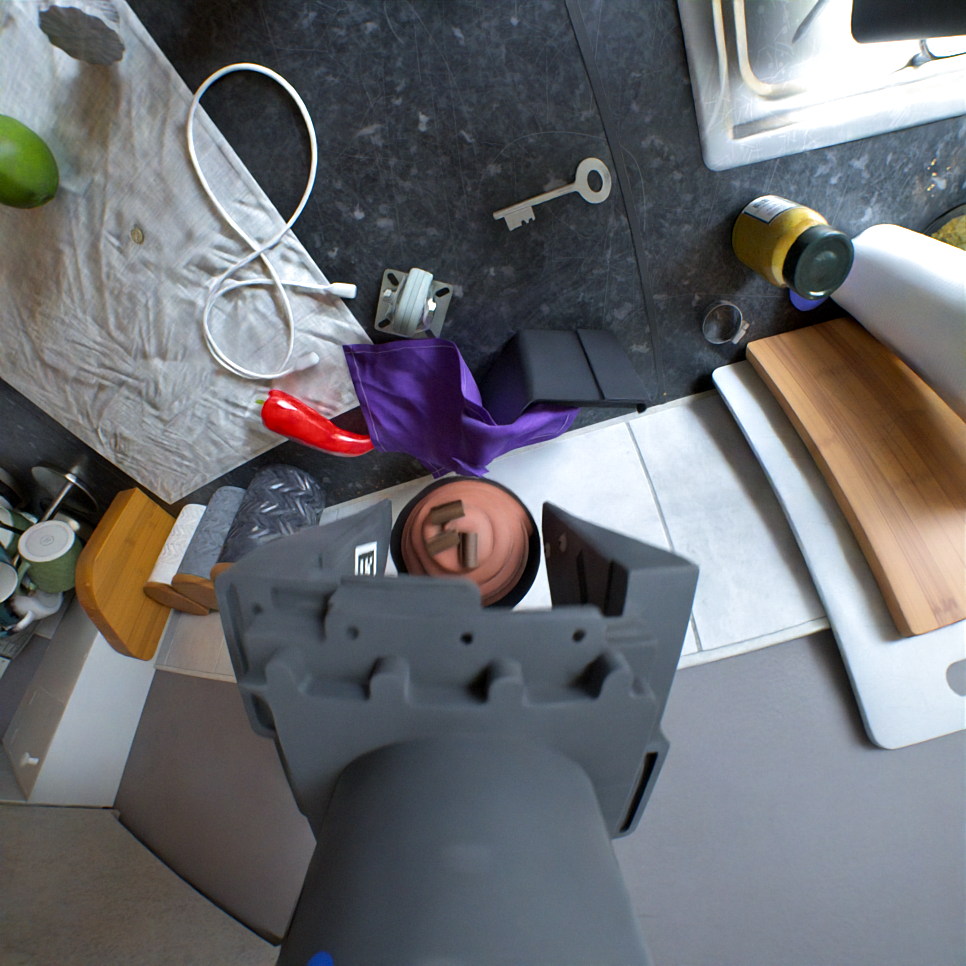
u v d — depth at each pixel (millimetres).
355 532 107
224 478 472
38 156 130
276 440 412
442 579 73
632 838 172
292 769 57
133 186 181
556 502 364
